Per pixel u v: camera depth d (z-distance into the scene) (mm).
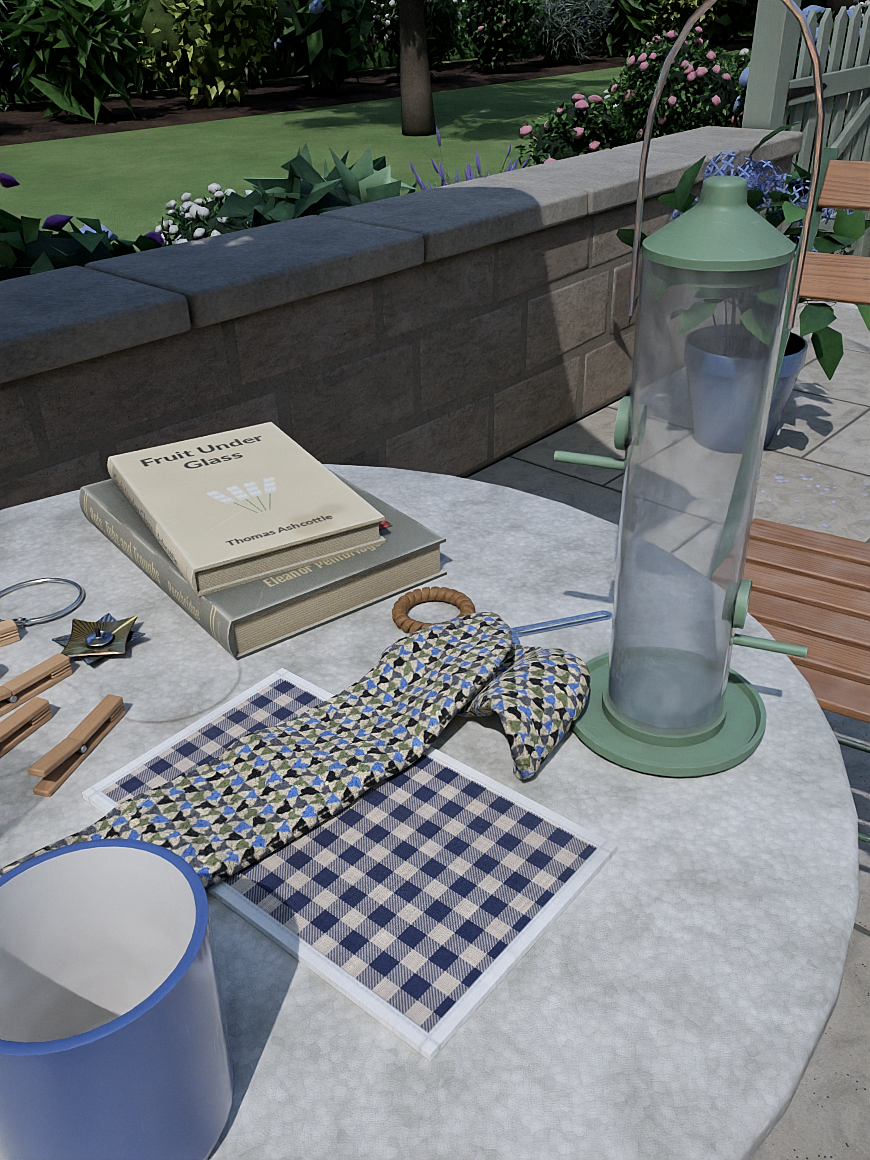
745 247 416
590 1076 386
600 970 426
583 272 2659
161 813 492
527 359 2593
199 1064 336
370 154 2780
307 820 489
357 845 484
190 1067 331
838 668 1057
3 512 811
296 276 1903
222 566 640
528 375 2623
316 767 515
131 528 720
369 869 470
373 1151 363
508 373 2553
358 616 667
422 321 2246
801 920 447
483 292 2374
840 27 3554
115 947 386
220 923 451
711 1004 411
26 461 1647
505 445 2644
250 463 765
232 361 1892
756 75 3323
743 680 582
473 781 520
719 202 423
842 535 2252
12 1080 300
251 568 652
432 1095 381
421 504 809
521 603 677
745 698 574
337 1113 375
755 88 3340
